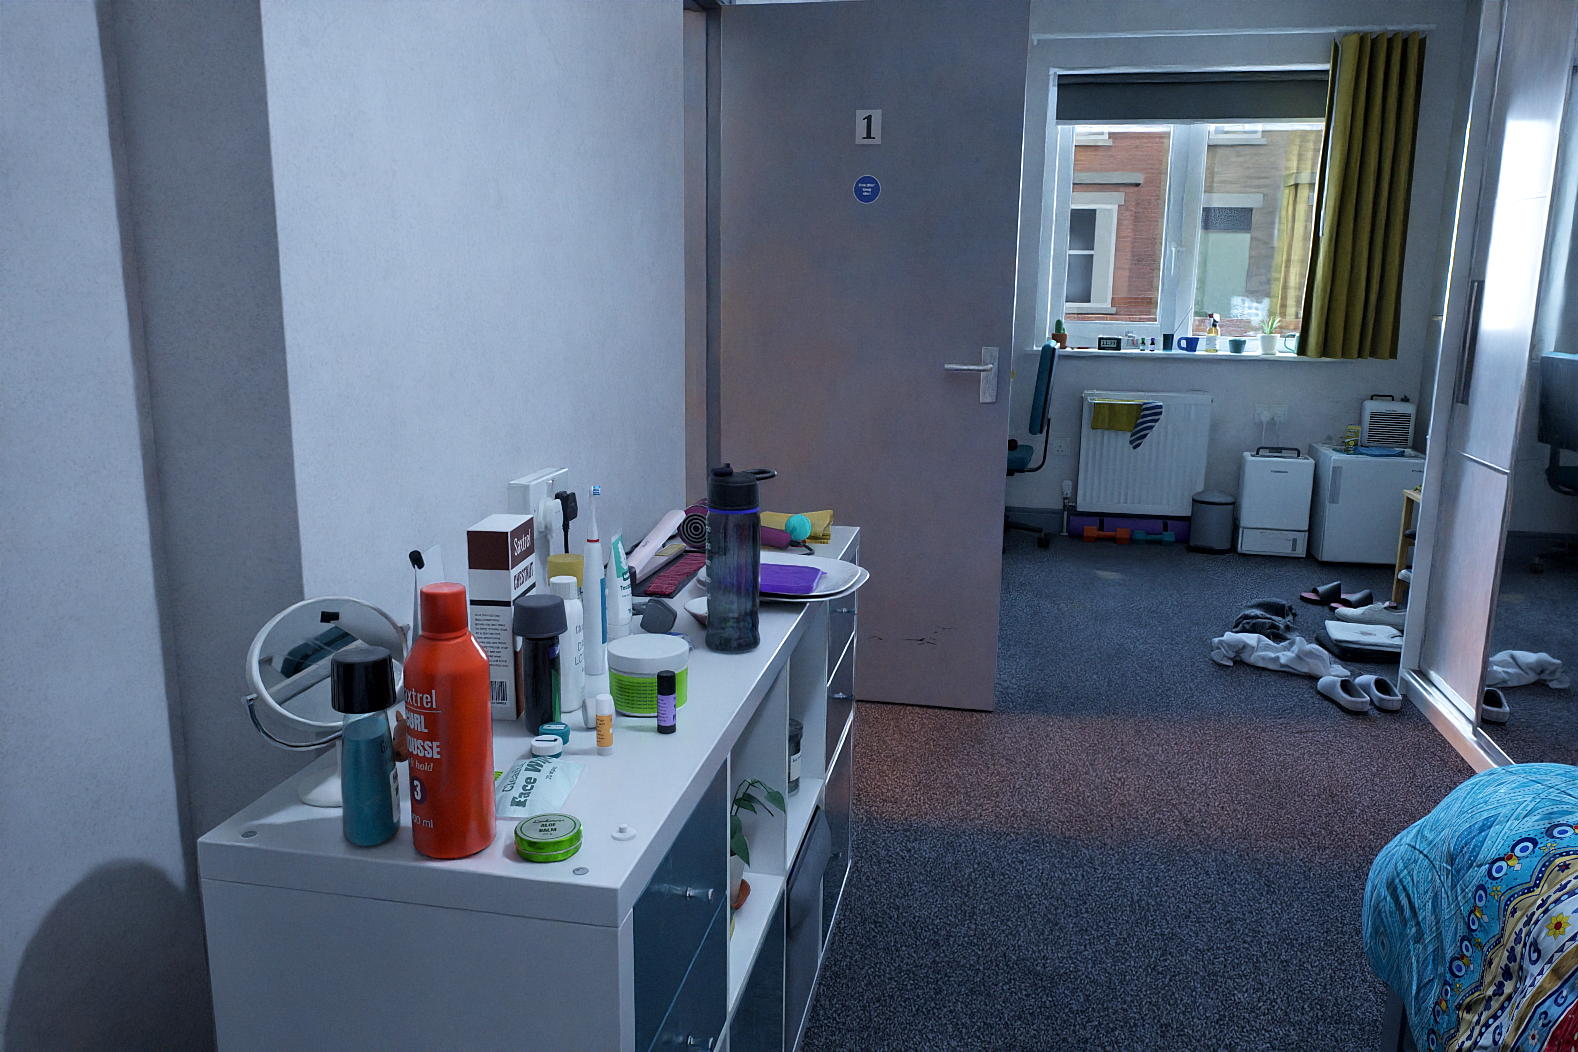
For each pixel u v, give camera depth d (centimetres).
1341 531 532.5
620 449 216.8
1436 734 340.0
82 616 113.4
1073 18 557.2
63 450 110.1
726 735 132.1
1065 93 574.1
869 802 290.8
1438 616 356.1
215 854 104.0
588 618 146.5
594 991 99.5
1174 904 245.5
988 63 315.4
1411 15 530.9
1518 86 317.9
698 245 345.1
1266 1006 211.4
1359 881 255.9
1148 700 364.5
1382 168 523.1
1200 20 547.3
